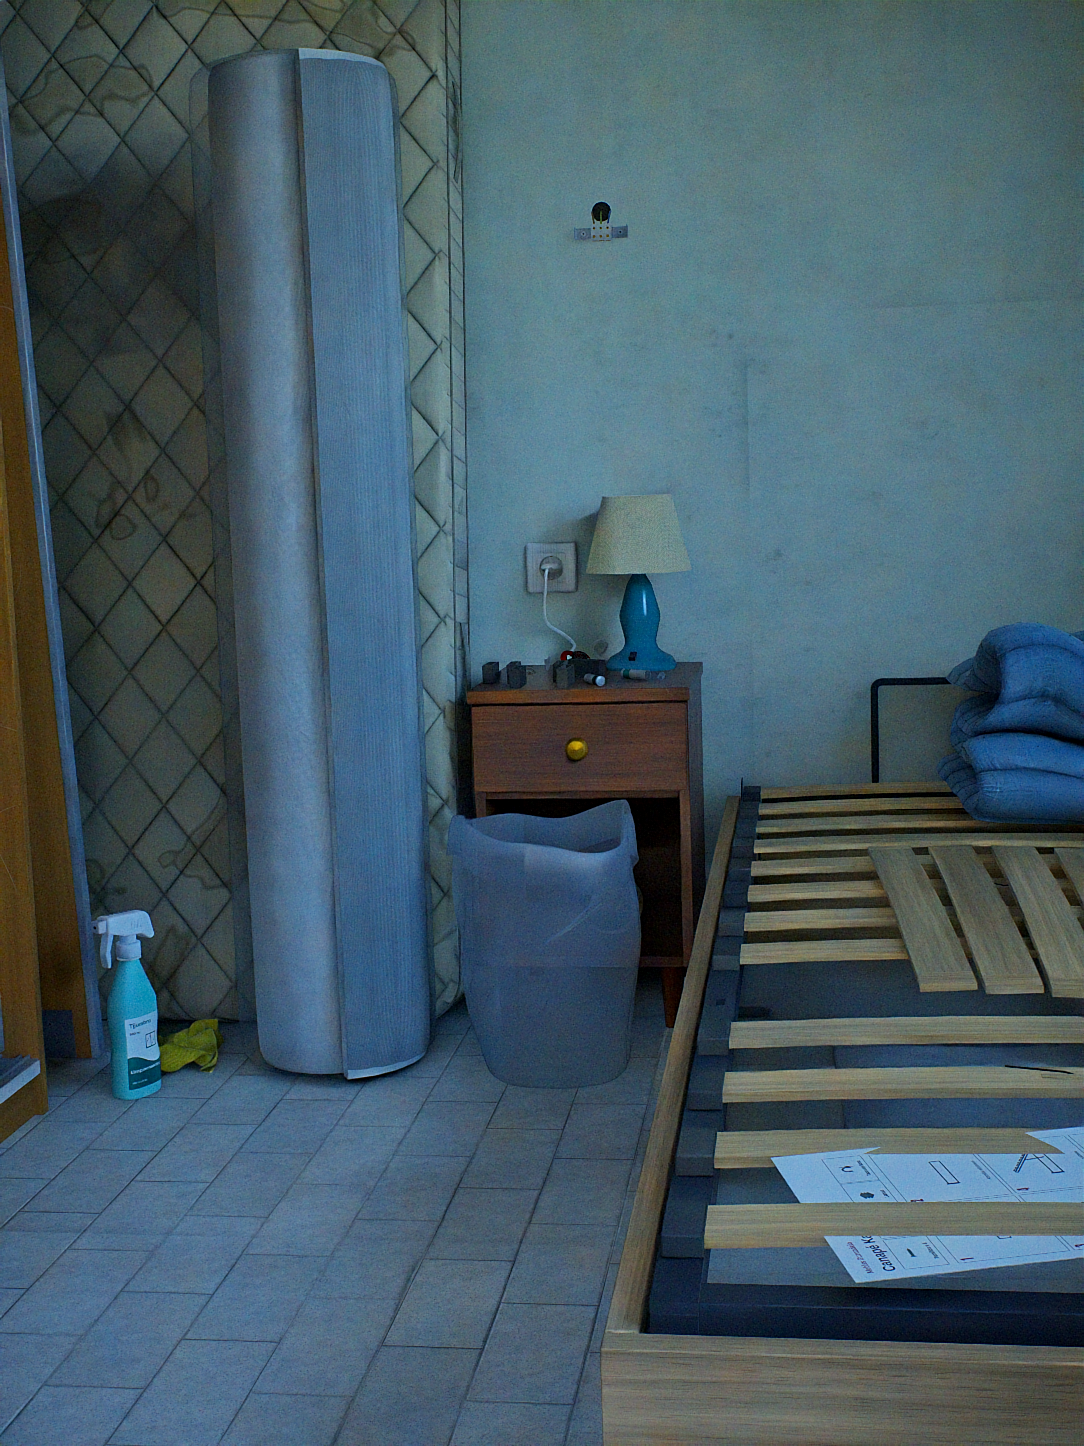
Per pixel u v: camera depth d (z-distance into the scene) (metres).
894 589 2.993
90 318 2.843
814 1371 1.089
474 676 3.107
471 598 3.091
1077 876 2.122
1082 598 2.955
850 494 2.984
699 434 3.005
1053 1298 1.118
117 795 2.841
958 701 3.002
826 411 2.973
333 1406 1.654
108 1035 2.825
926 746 3.018
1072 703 2.401
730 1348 1.100
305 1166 2.247
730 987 1.827
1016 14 2.858
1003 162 2.888
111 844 2.840
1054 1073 1.468
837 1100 2.266
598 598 3.061
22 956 2.438
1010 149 2.884
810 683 3.031
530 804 3.097
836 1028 1.618
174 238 2.825
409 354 2.774
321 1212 2.102
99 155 2.851
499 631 3.091
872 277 2.937
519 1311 1.832
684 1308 1.130
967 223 2.907
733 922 2.026
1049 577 2.958
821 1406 1.092
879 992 2.733
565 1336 1.775
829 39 2.901
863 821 2.573
